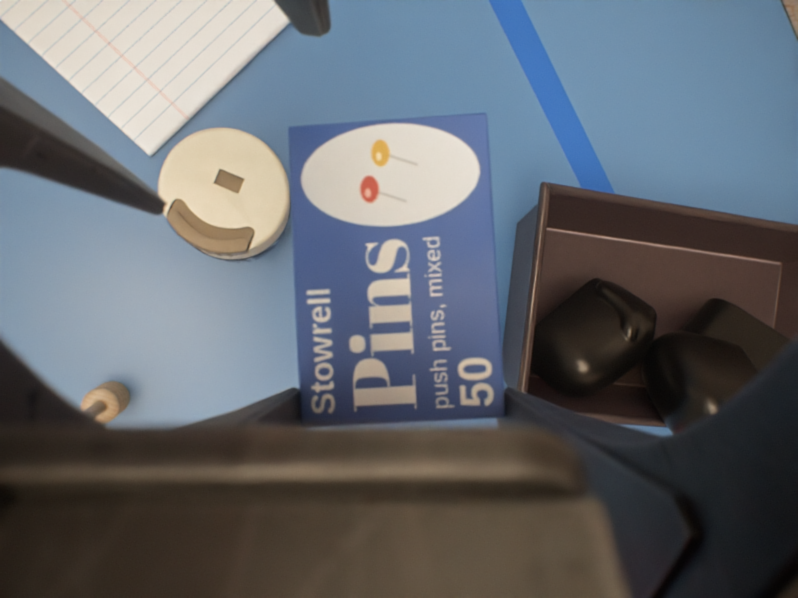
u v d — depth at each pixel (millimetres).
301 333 145
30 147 80
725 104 446
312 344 145
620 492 75
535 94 412
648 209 359
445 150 146
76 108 349
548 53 414
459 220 145
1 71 340
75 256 352
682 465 62
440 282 144
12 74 341
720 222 372
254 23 364
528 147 413
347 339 144
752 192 454
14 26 335
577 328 369
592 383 361
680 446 62
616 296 375
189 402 368
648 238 423
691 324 414
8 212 343
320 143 148
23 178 344
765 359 387
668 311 441
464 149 146
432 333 144
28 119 79
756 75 452
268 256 376
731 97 447
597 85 423
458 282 144
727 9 444
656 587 66
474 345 143
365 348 144
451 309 144
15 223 344
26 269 346
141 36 350
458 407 142
